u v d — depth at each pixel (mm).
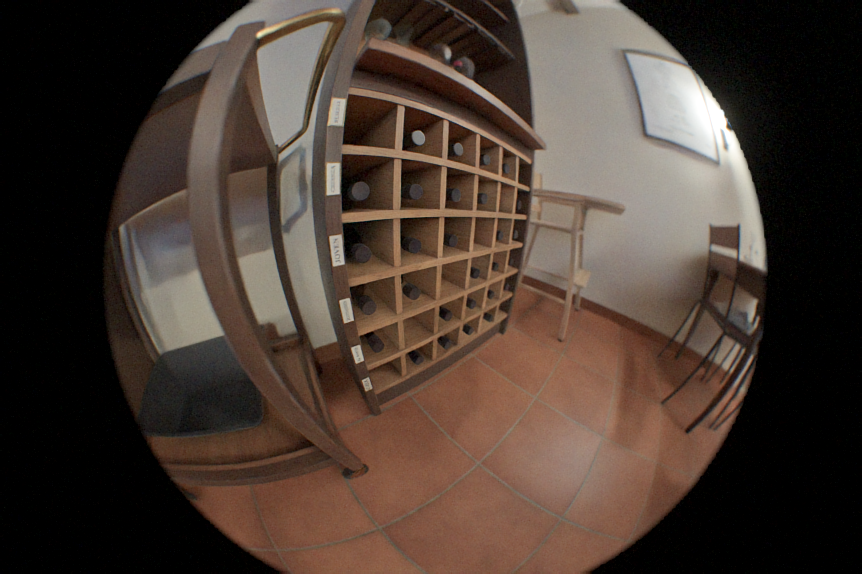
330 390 541
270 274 450
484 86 582
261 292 440
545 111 912
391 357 449
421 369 552
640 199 634
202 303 282
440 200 395
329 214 252
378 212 310
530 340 853
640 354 602
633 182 637
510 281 810
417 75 208
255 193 342
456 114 322
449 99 295
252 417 214
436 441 418
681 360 399
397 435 428
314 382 353
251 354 100
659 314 630
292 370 388
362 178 430
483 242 607
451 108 308
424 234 466
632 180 638
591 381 553
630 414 332
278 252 392
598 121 648
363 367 391
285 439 209
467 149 425
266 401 273
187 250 214
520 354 766
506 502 217
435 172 383
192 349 196
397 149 290
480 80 579
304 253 512
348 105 224
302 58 204
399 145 289
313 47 195
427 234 457
